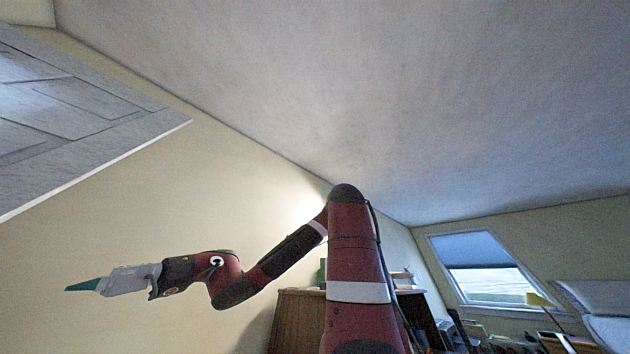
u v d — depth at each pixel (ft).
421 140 4.685
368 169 5.917
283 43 2.821
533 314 6.730
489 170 5.867
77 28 2.690
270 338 2.295
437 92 3.505
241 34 2.726
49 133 1.565
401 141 4.729
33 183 1.328
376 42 2.792
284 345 2.107
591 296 5.744
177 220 2.395
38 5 2.359
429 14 2.493
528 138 4.565
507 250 8.313
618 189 6.881
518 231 8.531
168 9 2.486
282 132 4.505
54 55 1.953
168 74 3.273
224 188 3.224
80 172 1.544
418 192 7.354
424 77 3.254
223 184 3.258
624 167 5.611
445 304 8.512
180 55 2.993
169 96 3.515
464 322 7.186
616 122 4.082
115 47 2.904
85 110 1.863
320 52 2.924
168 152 2.845
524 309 6.998
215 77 3.309
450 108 3.820
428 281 8.689
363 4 2.413
